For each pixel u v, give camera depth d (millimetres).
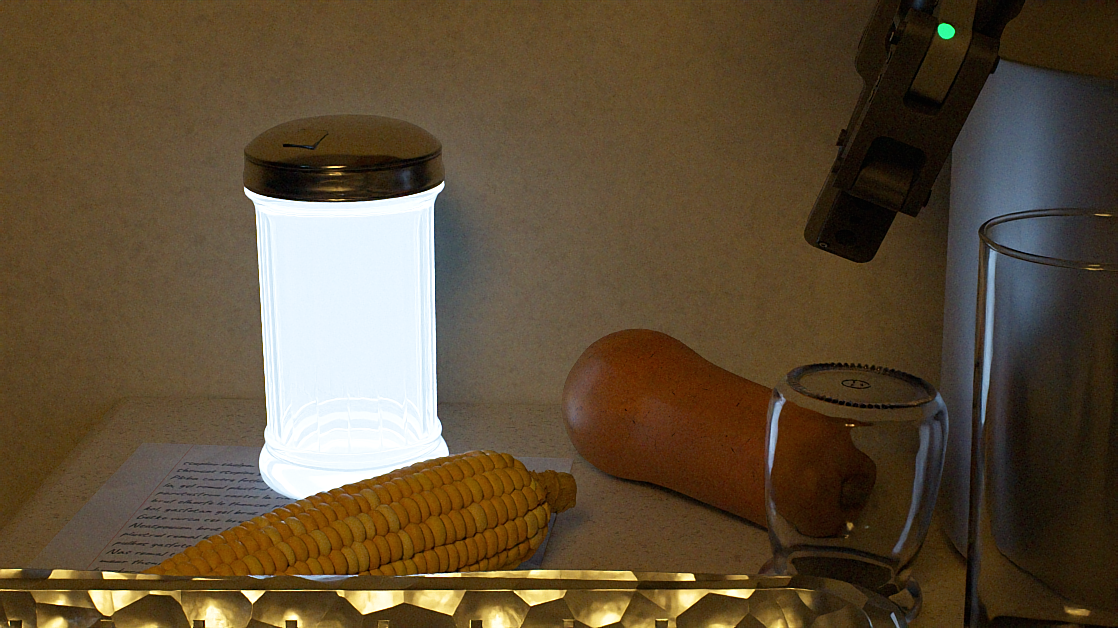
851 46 807
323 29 822
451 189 837
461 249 844
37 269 861
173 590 512
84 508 742
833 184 532
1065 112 586
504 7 814
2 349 872
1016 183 610
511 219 838
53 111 840
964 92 501
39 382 875
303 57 826
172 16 825
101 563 692
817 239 576
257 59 827
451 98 826
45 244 857
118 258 856
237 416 845
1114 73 568
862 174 529
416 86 826
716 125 821
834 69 811
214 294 858
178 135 839
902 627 487
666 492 757
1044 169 597
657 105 820
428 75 824
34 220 854
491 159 832
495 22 816
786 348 845
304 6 820
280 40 824
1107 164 577
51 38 831
